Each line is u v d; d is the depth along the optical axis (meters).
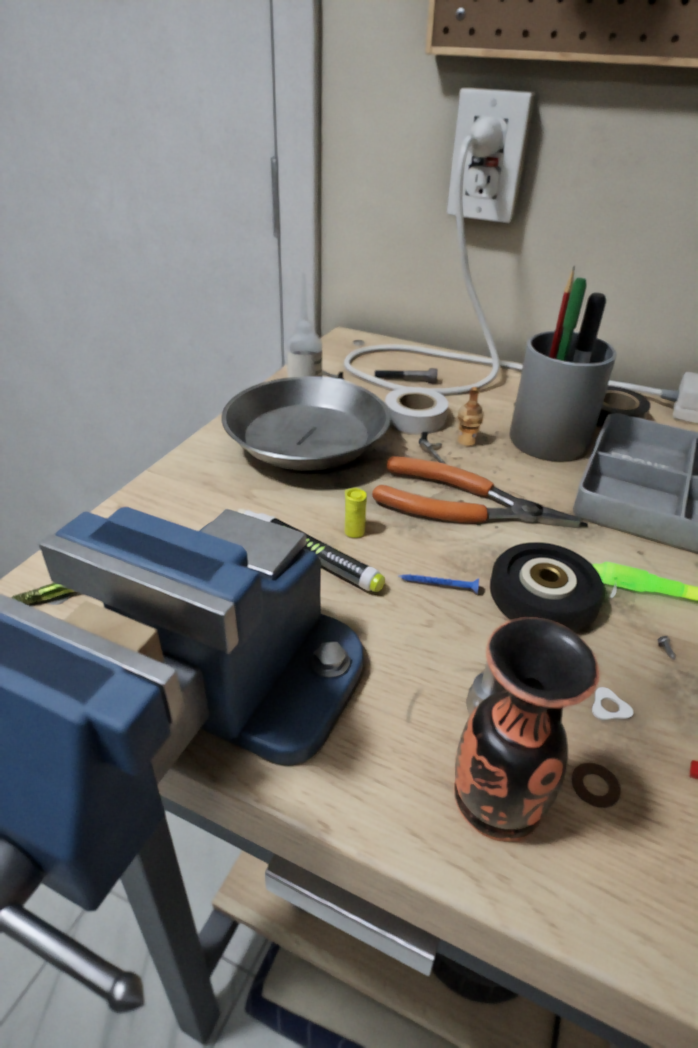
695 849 0.320
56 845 0.240
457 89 0.664
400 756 0.356
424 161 0.714
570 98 0.628
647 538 0.514
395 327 0.836
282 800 0.335
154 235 0.920
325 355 0.777
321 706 0.363
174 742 0.314
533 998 0.413
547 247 0.708
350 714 0.377
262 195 0.818
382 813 0.331
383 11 0.655
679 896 0.303
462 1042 0.823
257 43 0.724
